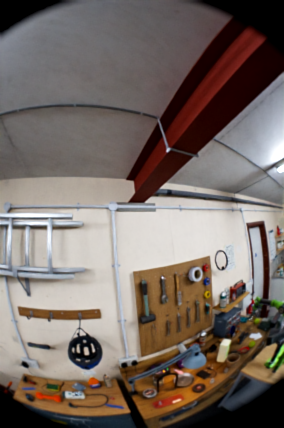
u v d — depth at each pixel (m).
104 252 0.886
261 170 0.951
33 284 0.672
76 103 0.414
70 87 0.335
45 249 0.769
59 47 0.156
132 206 1.018
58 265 0.768
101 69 0.289
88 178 0.999
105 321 0.742
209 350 0.652
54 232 0.819
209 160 0.875
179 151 0.494
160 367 0.410
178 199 1.203
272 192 1.585
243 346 0.499
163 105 0.468
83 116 0.488
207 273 1.055
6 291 0.562
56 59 0.200
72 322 0.674
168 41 0.179
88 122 0.526
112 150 0.745
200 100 0.357
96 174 0.976
